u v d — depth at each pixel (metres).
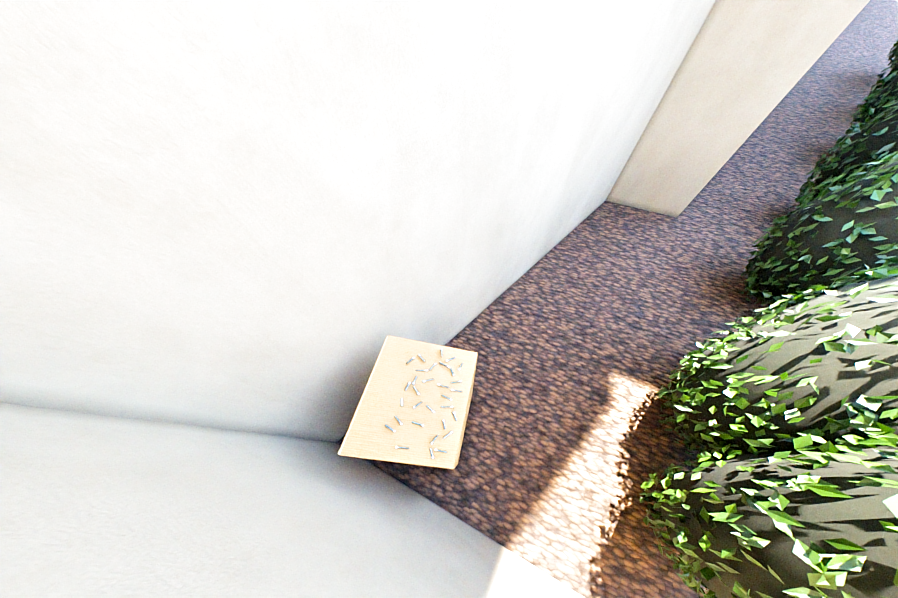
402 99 0.433
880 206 0.851
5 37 0.198
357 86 0.377
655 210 1.806
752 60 1.145
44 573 0.187
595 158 1.229
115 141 0.261
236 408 0.608
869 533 0.374
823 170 1.400
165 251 0.342
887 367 0.496
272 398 0.676
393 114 0.438
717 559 0.570
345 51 0.343
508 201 0.901
